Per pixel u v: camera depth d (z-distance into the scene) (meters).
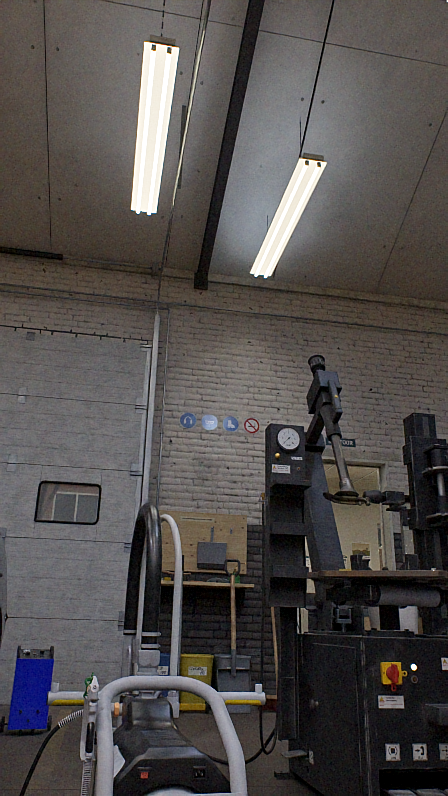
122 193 5.425
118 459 5.270
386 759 1.866
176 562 1.985
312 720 2.343
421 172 5.389
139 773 1.300
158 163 4.392
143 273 5.989
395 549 5.517
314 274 6.189
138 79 4.706
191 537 5.202
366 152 5.224
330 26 4.482
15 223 5.614
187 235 5.784
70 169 5.238
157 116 3.986
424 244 5.967
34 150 5.101
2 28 4.408
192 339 5.867
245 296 6.134
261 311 6.109
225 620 5.041
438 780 2.231
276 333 6.055
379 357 6.177
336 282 6.278
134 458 5.298
